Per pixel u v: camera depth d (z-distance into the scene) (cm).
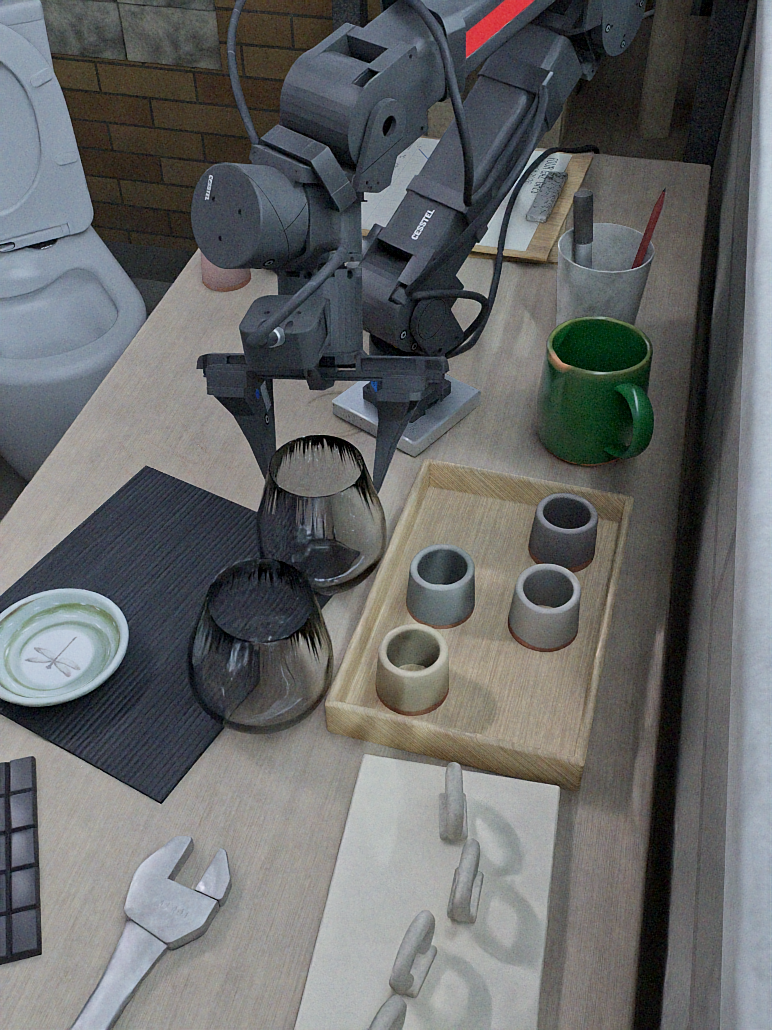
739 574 38.5
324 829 64.3
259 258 66.3
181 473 86.9
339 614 76.2
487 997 56.1
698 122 125.6
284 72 231.3
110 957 59.0
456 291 80.8
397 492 85.1
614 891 61.4
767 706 32.7
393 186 117.8
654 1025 60.3
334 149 68.2
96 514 83.2
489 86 81.3
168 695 71.0
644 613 76.0
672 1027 53.6
